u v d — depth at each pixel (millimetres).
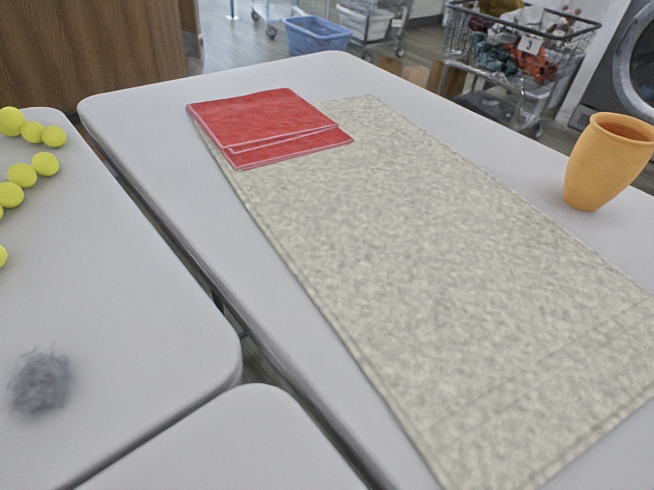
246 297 417
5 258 411
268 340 392
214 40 3506
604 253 517
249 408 333
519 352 390
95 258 438
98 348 361
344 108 750
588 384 371
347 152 637
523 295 445
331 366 368
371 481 333
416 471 309
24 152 569
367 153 640
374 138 678
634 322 431
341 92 814
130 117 667
